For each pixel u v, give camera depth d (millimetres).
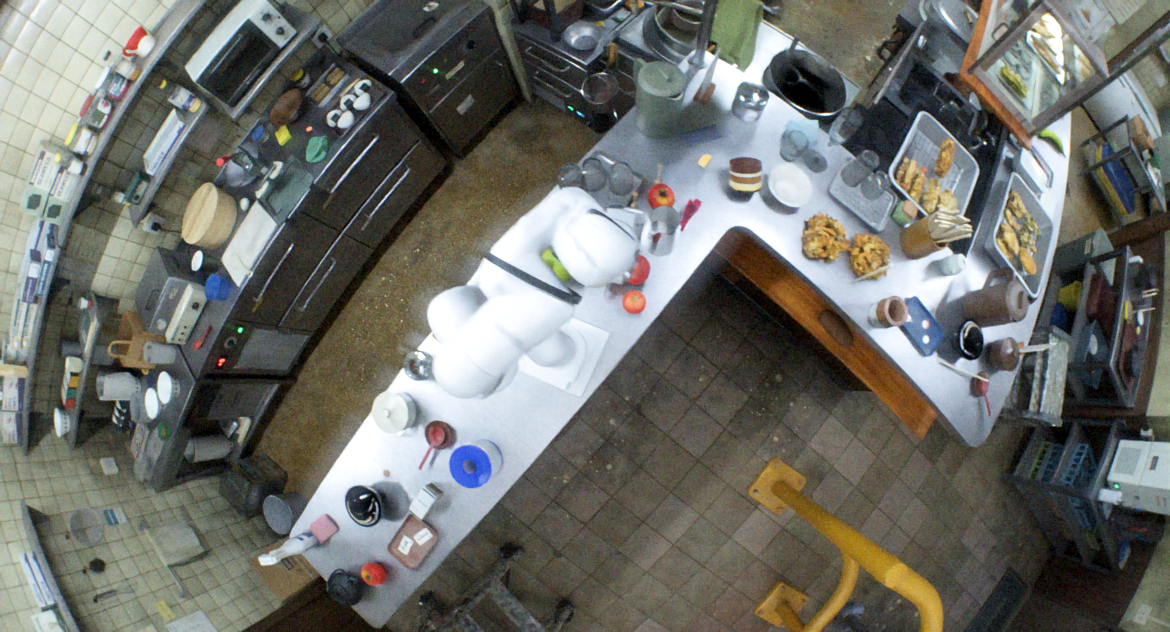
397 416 997
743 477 1903
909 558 1759
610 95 1790
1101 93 1517
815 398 1915
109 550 823
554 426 1044
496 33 1653
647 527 1912
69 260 791
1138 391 862
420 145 1772
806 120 1039
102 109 575
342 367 2107
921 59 1241
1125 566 798
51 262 605
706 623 1827
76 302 899
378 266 2149
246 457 2105
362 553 1042
